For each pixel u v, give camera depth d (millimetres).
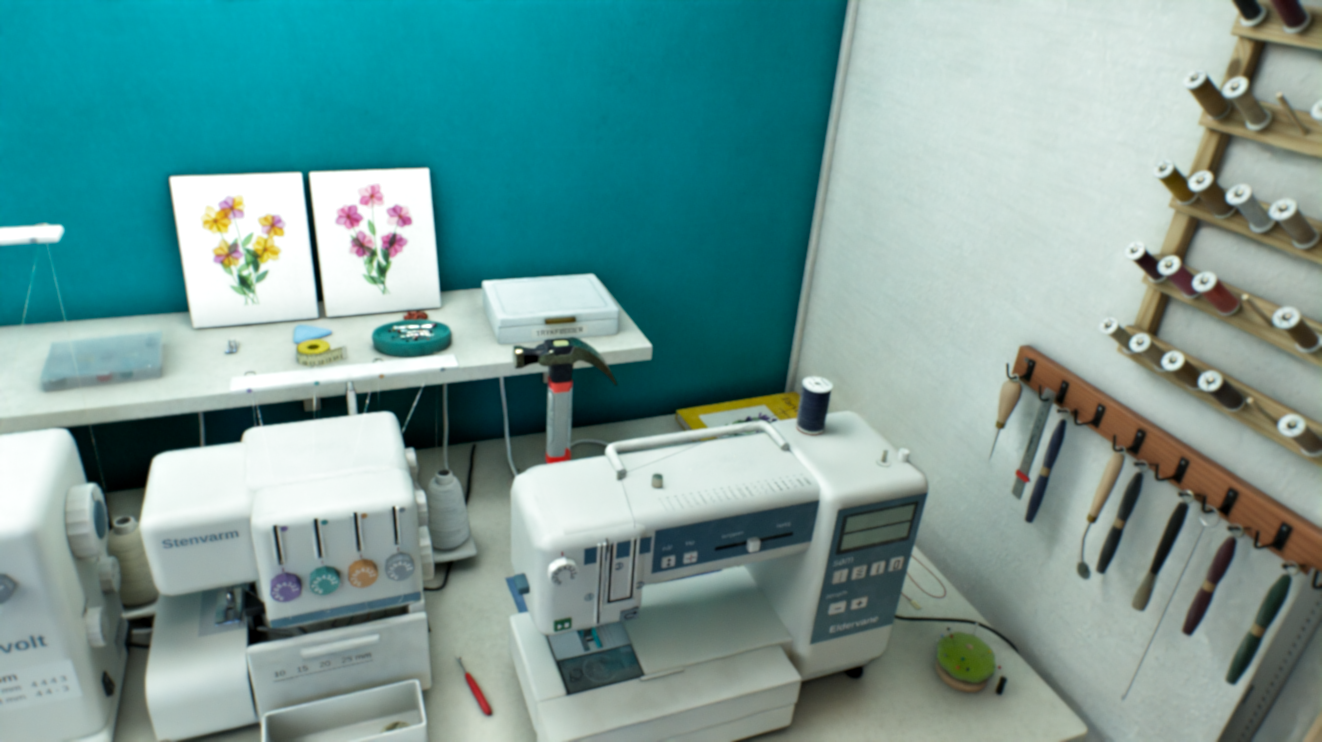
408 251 1262
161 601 978
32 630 822
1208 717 930
